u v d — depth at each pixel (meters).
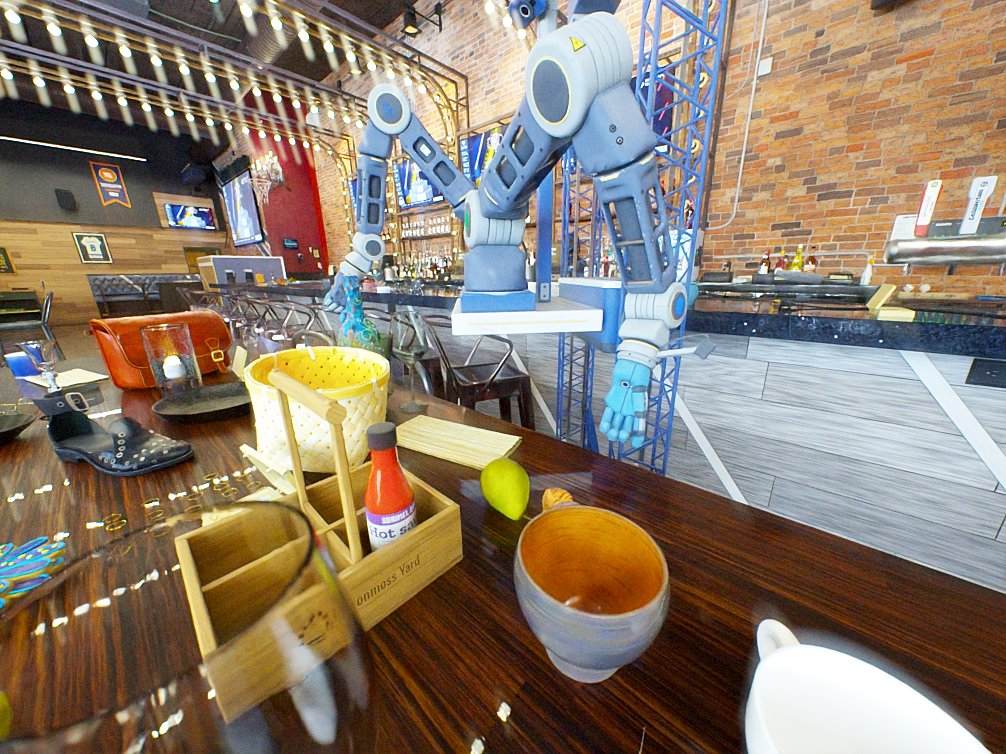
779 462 1.422
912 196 2.953
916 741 0.202
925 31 2.731
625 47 0.395
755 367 1.403
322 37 4.186
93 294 8.794
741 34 3.415
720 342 1.463
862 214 3.161
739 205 3.721
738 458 1.518
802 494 1.395
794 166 3.380
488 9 3.604
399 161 7.149
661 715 0.251
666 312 0.518
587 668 0.240
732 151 3.659
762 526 0.432
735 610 0.327
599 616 0.222
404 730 0.244
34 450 0.647
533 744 0.236
